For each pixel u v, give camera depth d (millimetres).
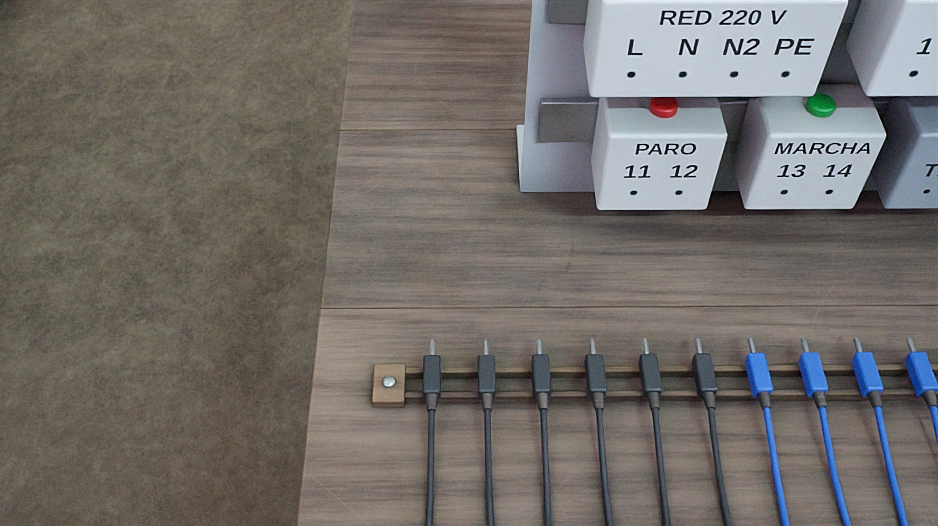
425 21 850
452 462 578
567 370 610
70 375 1532
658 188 636
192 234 1721
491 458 572
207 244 1706
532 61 624
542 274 670
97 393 1511
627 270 672
